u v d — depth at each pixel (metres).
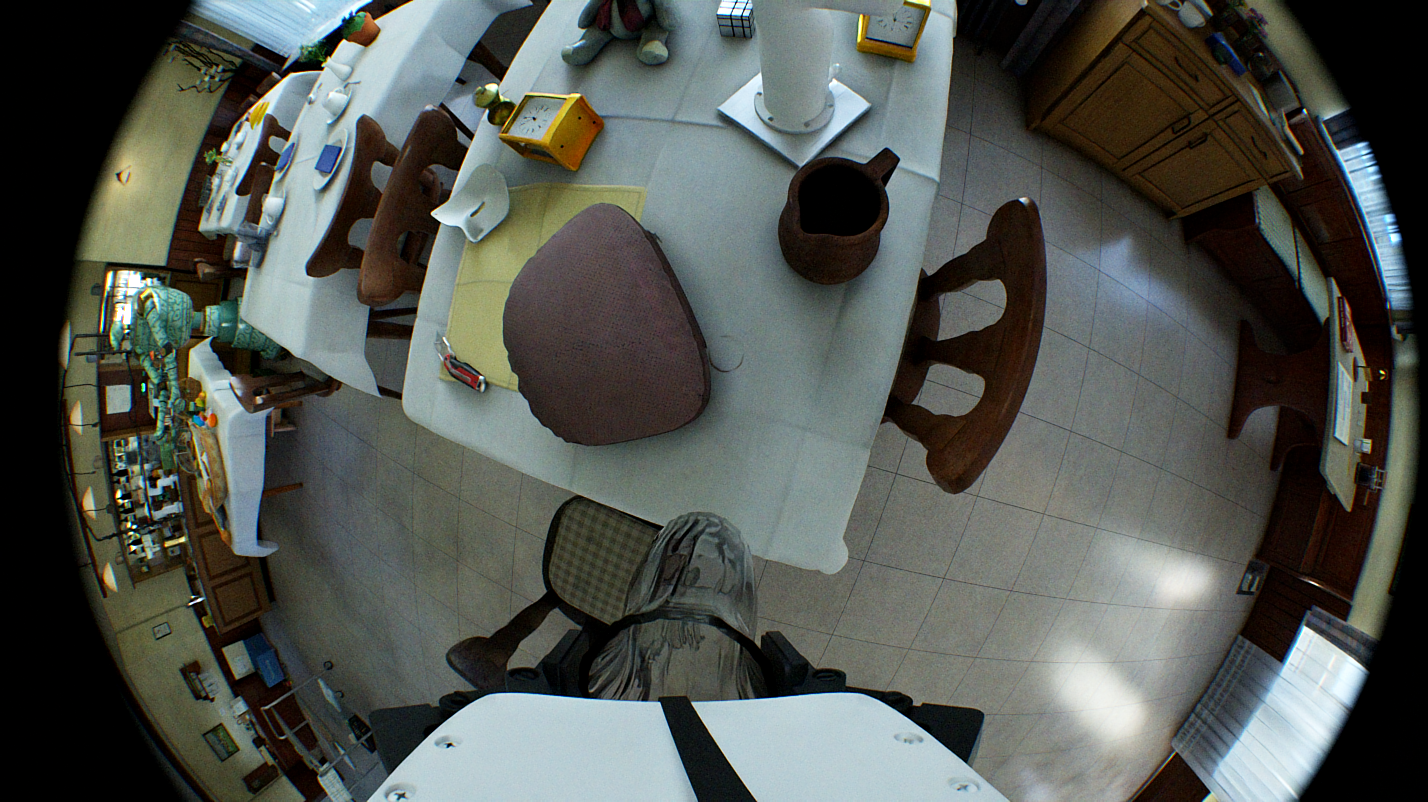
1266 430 0.998
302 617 1.906
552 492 1.437
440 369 0.631
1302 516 0.690
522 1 0.792
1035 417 1.222
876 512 1.311
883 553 1.318
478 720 0.053
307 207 0.677
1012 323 0.518
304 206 0.679
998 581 1.276
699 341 0.509
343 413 1.578
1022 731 1.300
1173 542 1.153
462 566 1.530
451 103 1.381
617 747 0.052
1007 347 0.523
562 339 0.454
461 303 0.617
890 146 0.521
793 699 0.079
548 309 0.455
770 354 0.567
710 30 0.533
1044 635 1.264
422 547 1.557
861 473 0.568
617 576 0.911
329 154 0.628
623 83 0.557
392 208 0.606
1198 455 1.111
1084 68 0.673
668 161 0.560
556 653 0.107
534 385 0.476
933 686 1.333
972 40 1.104
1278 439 0.950
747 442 0.579
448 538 1.527
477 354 0.619
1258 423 1.012
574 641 0.121
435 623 1.598
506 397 0.618
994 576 1.277
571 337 0.452
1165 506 1.155
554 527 0.950
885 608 1.331
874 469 1.301
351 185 0.603
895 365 0.553
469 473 1.480
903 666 1.340
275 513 1.820
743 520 0.589
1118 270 1.125
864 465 0.568
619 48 0.552
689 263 0.569
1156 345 1.121
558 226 0.587
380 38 0.617
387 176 0.784
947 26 0.481
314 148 0.669
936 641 1.319
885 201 0.371
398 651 1.684
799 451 0.572
